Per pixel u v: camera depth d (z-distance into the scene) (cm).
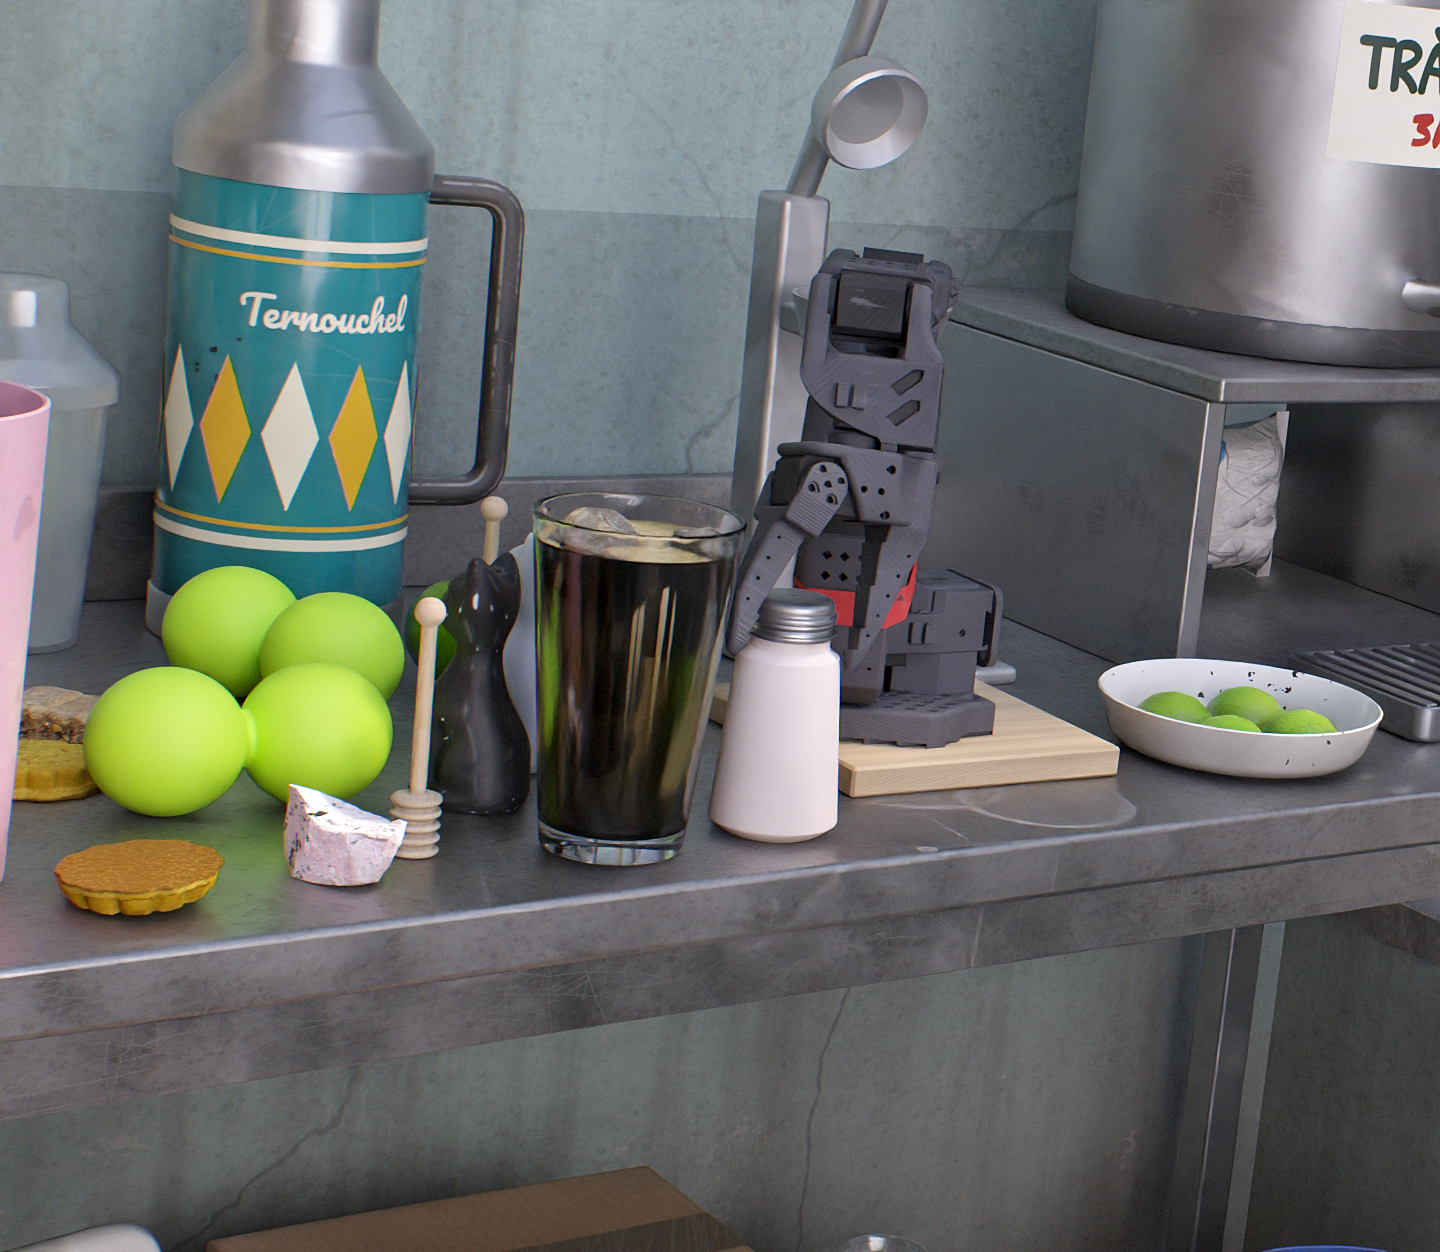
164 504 164.2
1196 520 180.4
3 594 122.8
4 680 124.0
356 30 162.1
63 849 132.4
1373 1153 234.4
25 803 137.5
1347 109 184.8
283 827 138.5
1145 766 165.3
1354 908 169.3
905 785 154.7
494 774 142.9
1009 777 158.5
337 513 163.9
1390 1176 233.1
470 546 184.0
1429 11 185.5
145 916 126.1
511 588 142.9
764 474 182.0
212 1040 127.9
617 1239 180.4
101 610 169.1
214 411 161.5
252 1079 129.4
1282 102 184.3
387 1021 132.8
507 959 132.9
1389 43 184.7
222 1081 128.5
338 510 163.9
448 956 131.1
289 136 159.1
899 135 177.3
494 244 171.1
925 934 150.4
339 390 162.5
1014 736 161.8
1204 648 192.7
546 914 133.6
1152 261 188.2
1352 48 184.1
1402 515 212.5
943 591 160.3
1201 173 186.0
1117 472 185.0
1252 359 186.7
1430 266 190.1
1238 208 185.7
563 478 187.3
